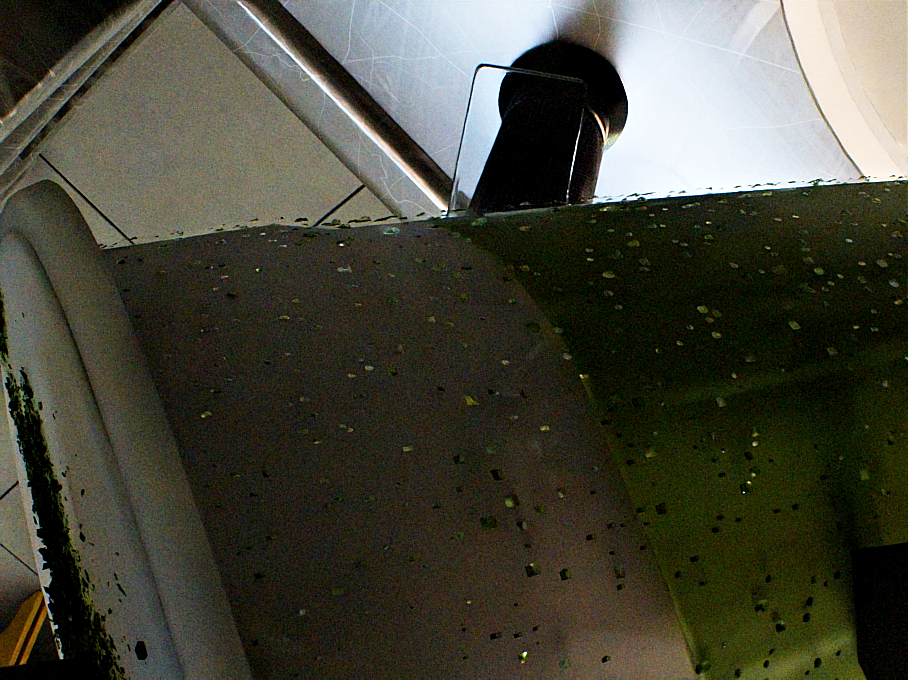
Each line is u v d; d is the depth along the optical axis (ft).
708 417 0.349
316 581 0.282
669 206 0.427
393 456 0.302
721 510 0.341
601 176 1.368
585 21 1.263
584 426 0.331
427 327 0.333
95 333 0.271
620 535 0.324
